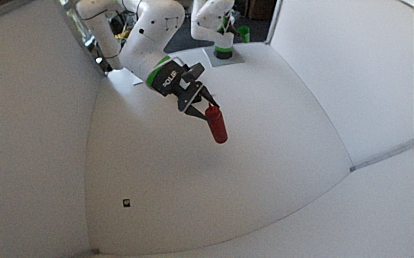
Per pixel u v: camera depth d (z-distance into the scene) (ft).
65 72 1.739
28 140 0.909
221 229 1.597
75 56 2.011
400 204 0.351
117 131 2.332
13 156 0.650
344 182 1.595
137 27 0.856
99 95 2.815
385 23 0.712
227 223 1.636
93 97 2.672
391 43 0.754
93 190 1.785
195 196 1.827
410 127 0.747
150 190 1.854
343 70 1.776
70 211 1.281
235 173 1.980
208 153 2.137
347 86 1.793
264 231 1.418
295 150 2.118
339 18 1.402
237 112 2.492
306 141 2.189
